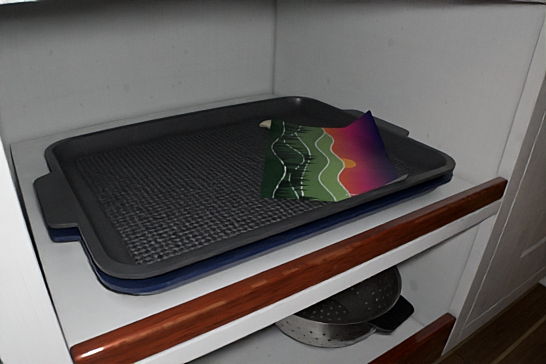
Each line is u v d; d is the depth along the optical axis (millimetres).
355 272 343
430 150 465
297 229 344
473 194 402
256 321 303
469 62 439
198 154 487
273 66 757
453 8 433
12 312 194
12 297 190
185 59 662
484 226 479
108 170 452
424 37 478
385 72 547
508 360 676
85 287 319
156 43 623
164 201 394
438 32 459
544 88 381
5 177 163
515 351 692
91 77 597
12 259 181
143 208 383
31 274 190
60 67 565
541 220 570
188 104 706
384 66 545
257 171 449
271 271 297
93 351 236
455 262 542
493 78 421
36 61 543
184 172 446
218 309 274
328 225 353
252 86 756
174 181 428
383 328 500
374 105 584
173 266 284
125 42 597
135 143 519
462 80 454
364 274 353
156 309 301
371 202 383
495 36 404
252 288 284
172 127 544
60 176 398
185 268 301
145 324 253
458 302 545
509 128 424
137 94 649
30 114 574
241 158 477
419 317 629
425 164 469
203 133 545
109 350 240
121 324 288
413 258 607
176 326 261
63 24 538
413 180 396
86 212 369
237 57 710
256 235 314
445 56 462
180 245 335
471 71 441
